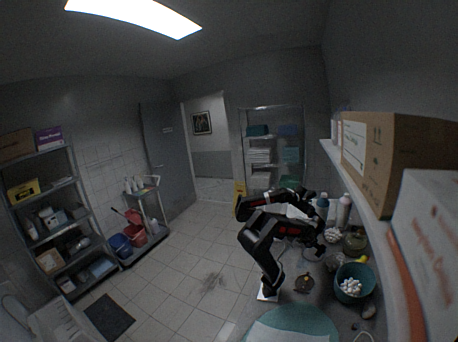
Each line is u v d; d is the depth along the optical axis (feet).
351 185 1.190
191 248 7.063
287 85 6.928
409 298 0.175
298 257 2.329
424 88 0.619
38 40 1.838
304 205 2.570
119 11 2.450
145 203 8.314
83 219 4.584
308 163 7.533
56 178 4.632
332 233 2.458
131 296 4.466
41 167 4.066
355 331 0.795
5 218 2.525
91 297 4.073
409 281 0.224
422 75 0.585
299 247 2.542
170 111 9.405
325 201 2.641
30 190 3.054
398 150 0.537
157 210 9.481
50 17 1.448
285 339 0.978
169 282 5.206
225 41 5.558
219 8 3.295
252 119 8.306
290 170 8.102
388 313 0.221
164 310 3.999
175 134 9.868
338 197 5.206
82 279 4.444
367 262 1.649
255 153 7.621
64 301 2.725
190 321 3.608
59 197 4.707
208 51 6.429
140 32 3.807
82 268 5.041
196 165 16.613
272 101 7.537
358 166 1.127
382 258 0.448
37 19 1.216
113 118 6.907
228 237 7.510
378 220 0.678
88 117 5.780
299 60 6.222
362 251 1.898
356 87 2.770
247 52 6.901
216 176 15.825
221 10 3.401
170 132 9.487
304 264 2.146
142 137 8.514
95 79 5.778
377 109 1.940
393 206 0.606
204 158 15.900
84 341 1.867
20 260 2.692
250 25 4.328
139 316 3.681
